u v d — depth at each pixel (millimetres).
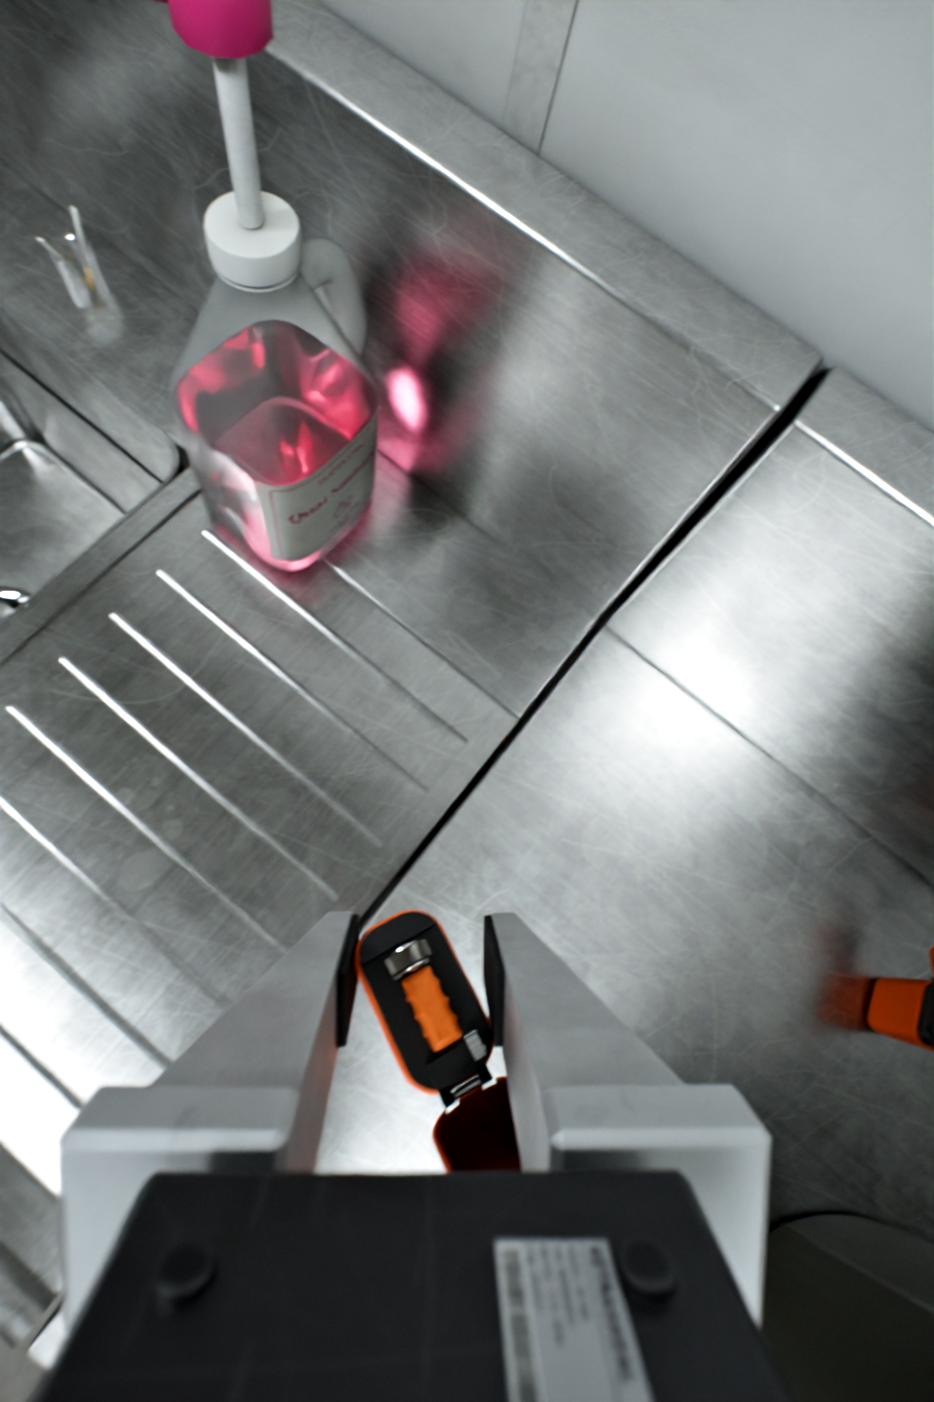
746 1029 463
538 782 498
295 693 500
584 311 337
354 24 357
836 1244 387
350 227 396
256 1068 109
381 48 350
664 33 275
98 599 503
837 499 324
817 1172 441
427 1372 59
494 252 345
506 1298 65
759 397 311
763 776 522
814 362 321
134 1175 87
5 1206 383
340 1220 74
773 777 523
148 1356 60
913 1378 283
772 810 515
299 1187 79
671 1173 81
